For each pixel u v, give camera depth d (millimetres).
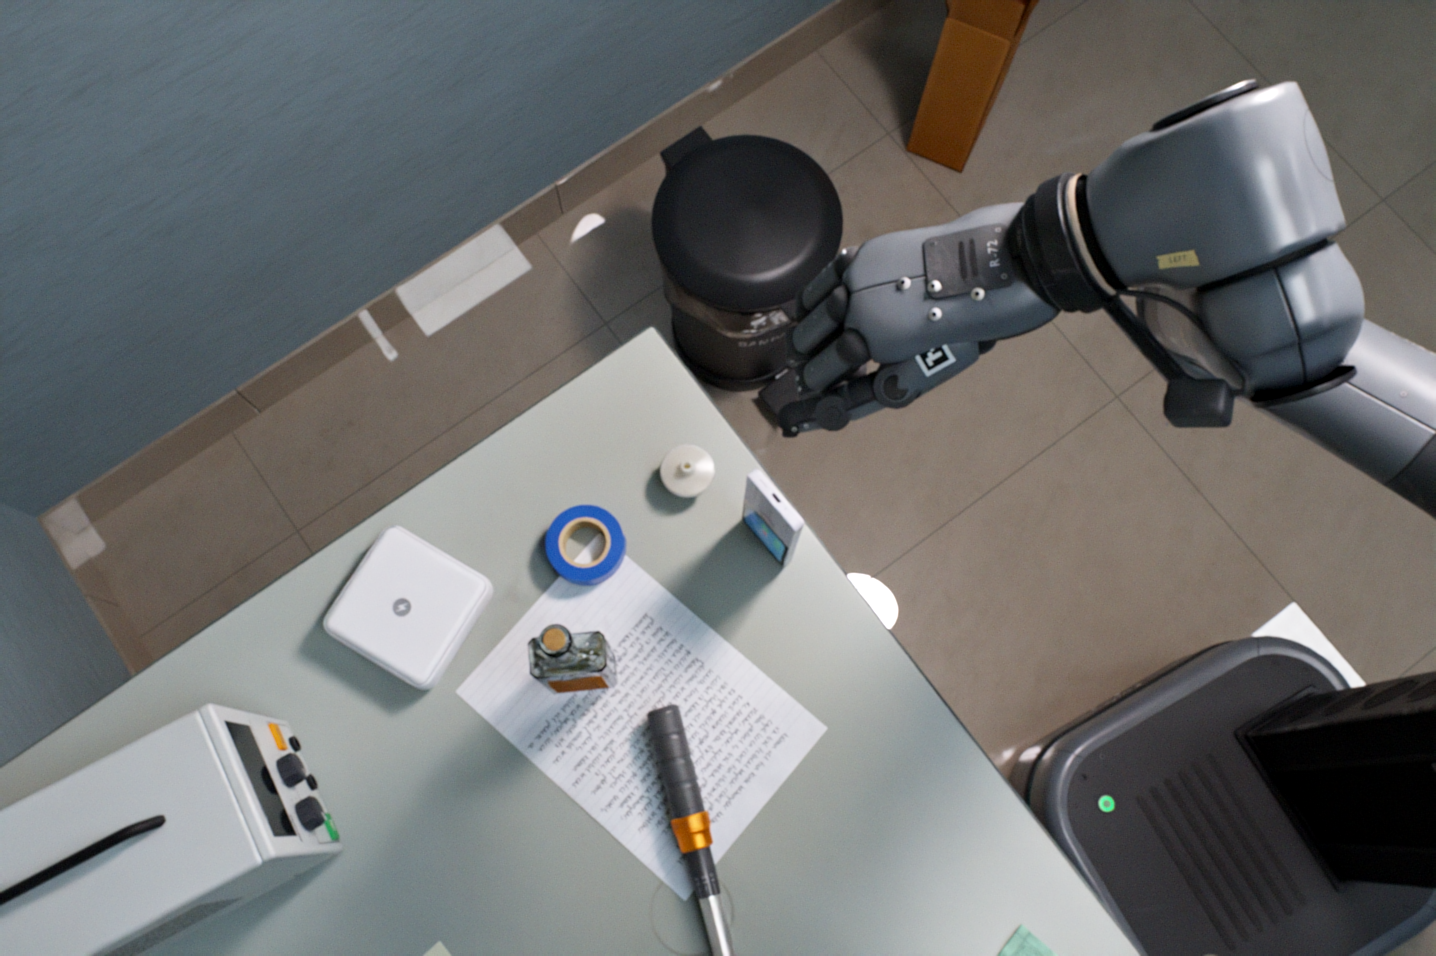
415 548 921
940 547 1872
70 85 1189
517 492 964
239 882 767
